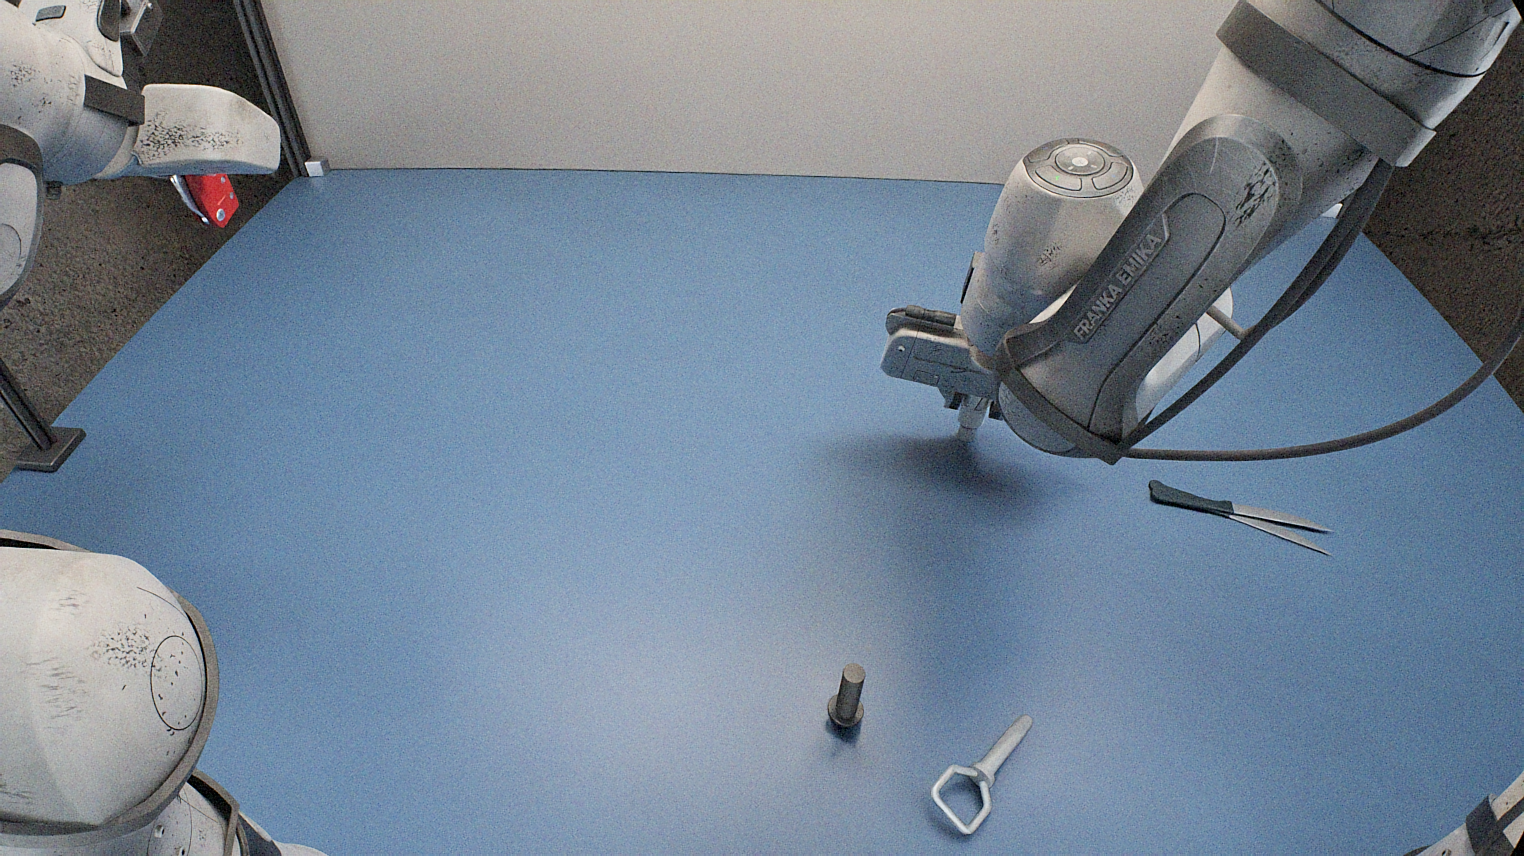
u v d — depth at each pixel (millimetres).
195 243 1858
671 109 1183
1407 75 263
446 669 601
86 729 197
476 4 1085
